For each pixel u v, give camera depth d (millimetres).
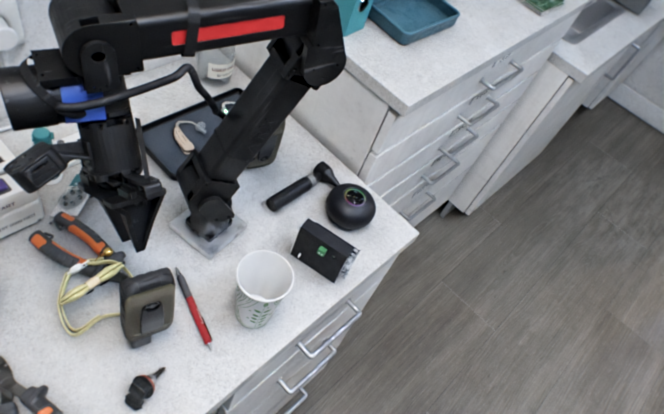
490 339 1790
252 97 688
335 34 605
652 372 1872
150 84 550
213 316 792
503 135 1733
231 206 833
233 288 828
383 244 954
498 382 1699
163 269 642
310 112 1074
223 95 1073
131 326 663
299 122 1112
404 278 1855
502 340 1799
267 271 781
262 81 677
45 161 545
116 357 724
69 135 932
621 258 2180
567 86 1527
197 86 576
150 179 589
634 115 2872
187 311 787
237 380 744
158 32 525
